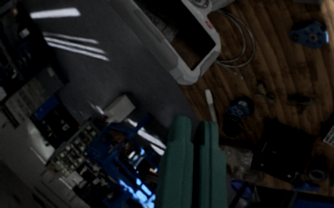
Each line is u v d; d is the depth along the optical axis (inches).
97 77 135.69
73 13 101.58
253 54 17.93
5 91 155.88
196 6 11.08
